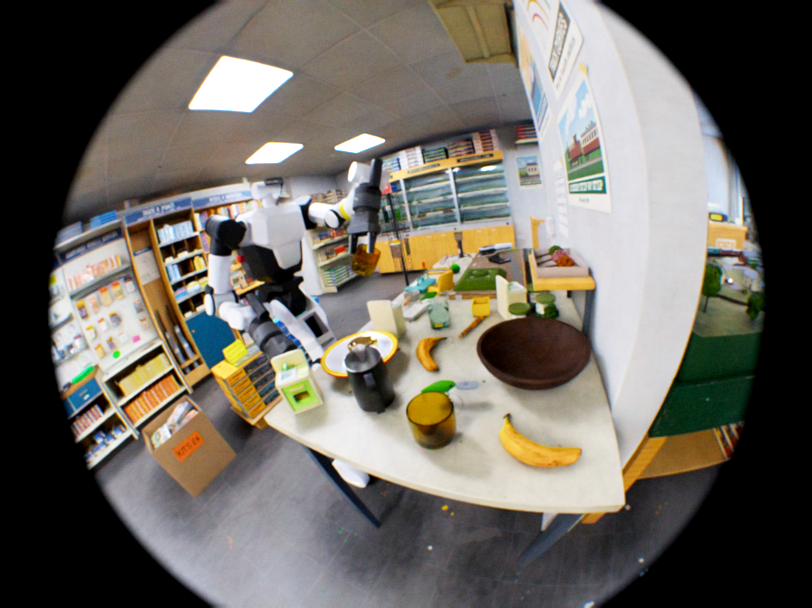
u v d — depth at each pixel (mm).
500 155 3169
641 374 285
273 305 953
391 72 1417
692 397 227
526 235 3902
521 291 685
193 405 1221
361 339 646
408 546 695
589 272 535
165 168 1438
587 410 347
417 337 752
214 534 655
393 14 730
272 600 405
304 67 1069
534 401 413
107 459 839
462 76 1584
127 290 1515
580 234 591
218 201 2408
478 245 3949
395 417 461
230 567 504
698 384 218
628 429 327
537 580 425
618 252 331
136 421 1336
